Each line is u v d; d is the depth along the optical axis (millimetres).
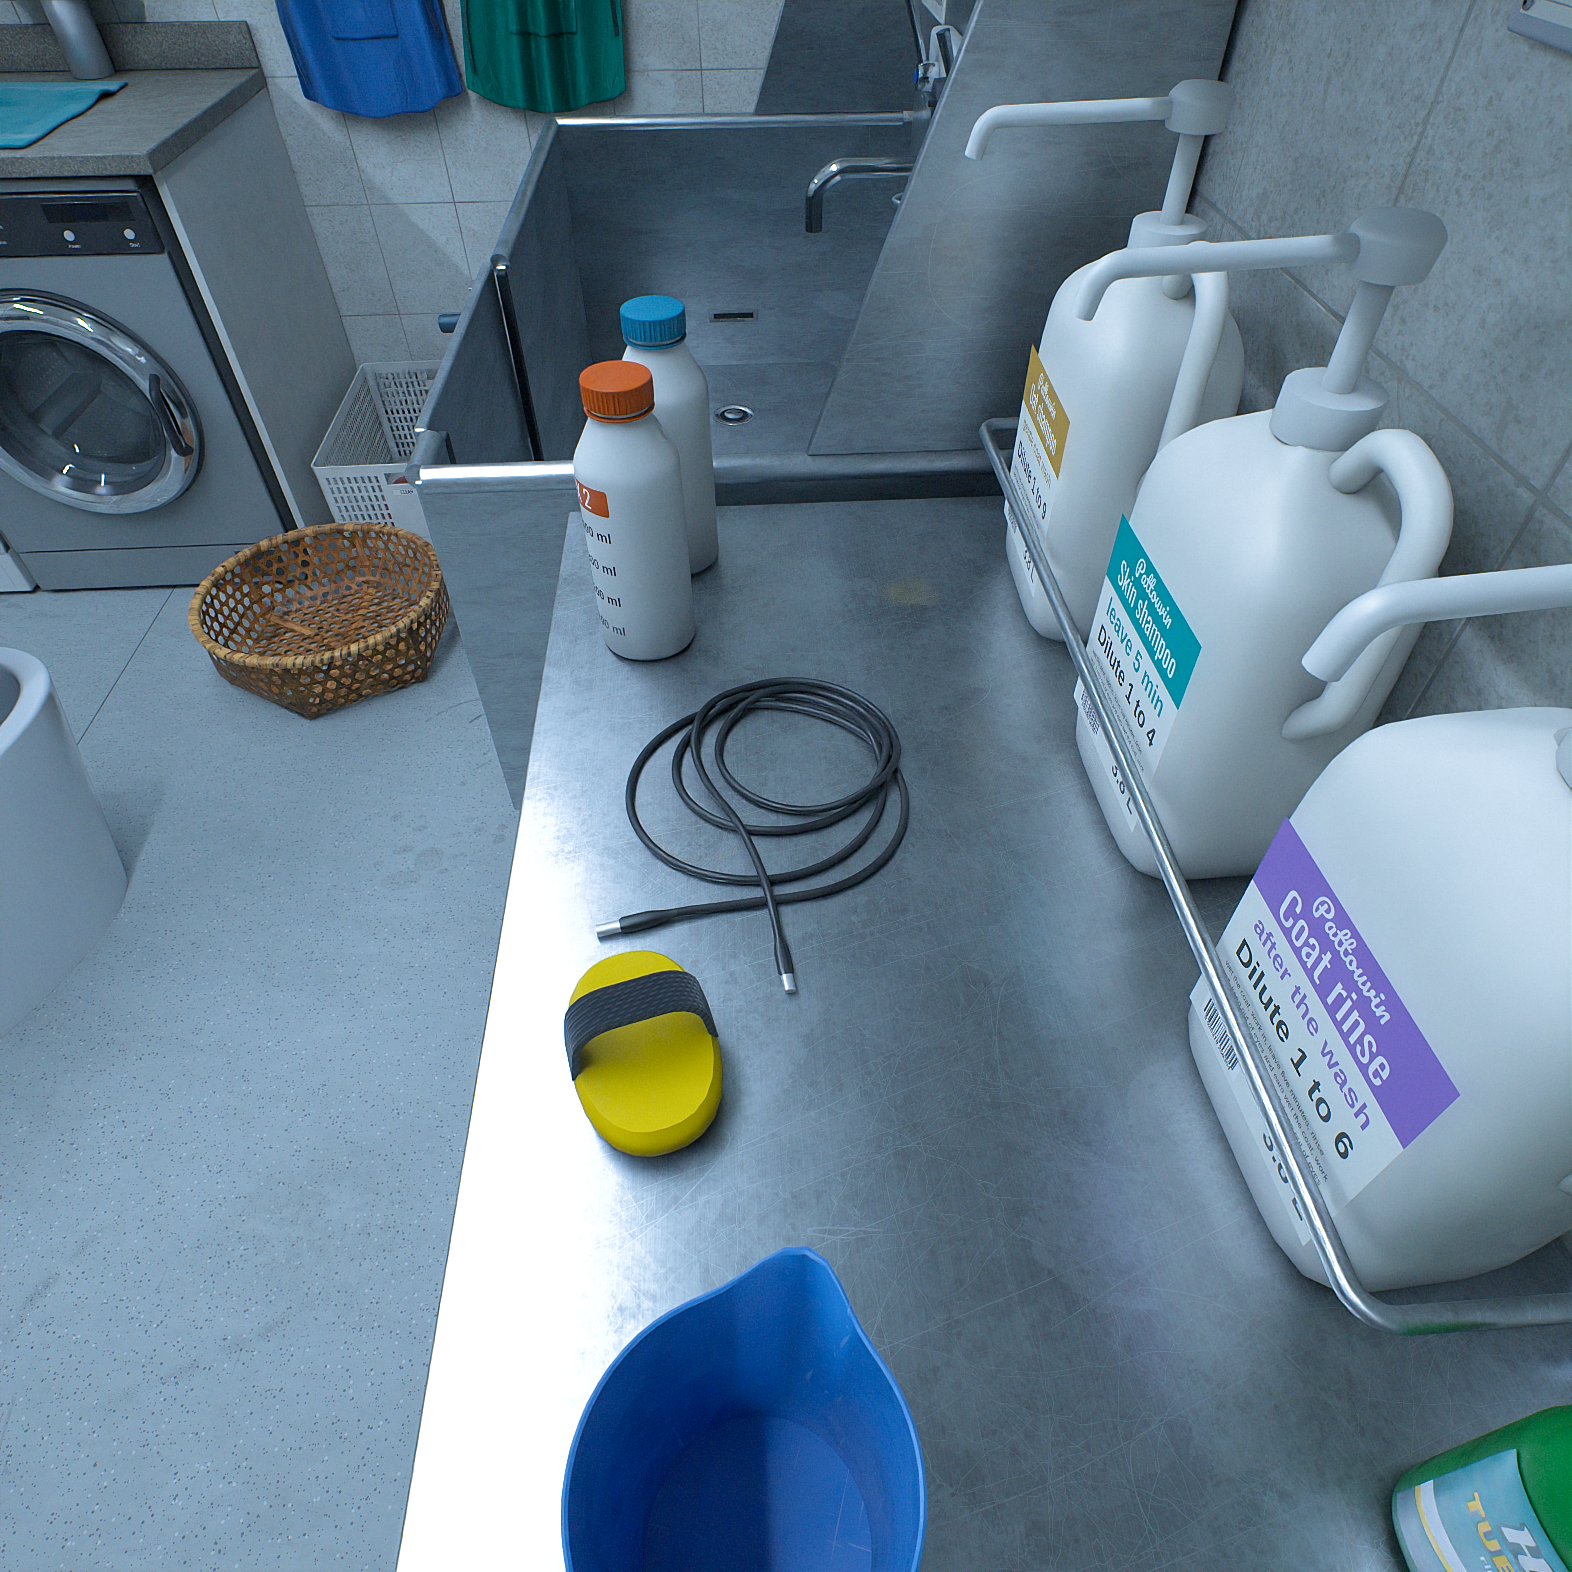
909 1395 421
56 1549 1088
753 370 2058
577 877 614
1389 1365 428
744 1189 481
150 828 1814
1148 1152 493
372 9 2014
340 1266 1290
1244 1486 398
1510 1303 358
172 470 2061
